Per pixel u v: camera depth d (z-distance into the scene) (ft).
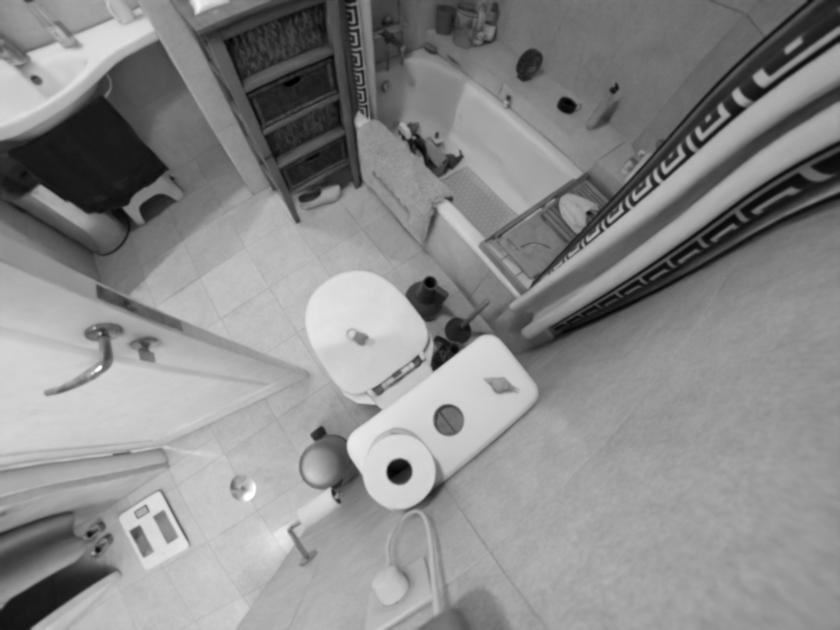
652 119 3.267
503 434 1.763
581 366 1.828
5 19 2.680
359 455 1.696
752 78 0.882
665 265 1.673
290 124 3.684
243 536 3.667
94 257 5.040
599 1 2.865
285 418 4.205
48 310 0.898
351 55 3.492
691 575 0.365
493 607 0.609
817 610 0.293
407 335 3.104
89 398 1.652
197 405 2.992
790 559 0.322
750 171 0.909
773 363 0.573
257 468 3.975
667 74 2.779
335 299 3.230
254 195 5.435
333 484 3.231
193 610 3.256
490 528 0.967
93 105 2.925
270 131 3.447
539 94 4.014
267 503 3.826
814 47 0.770
